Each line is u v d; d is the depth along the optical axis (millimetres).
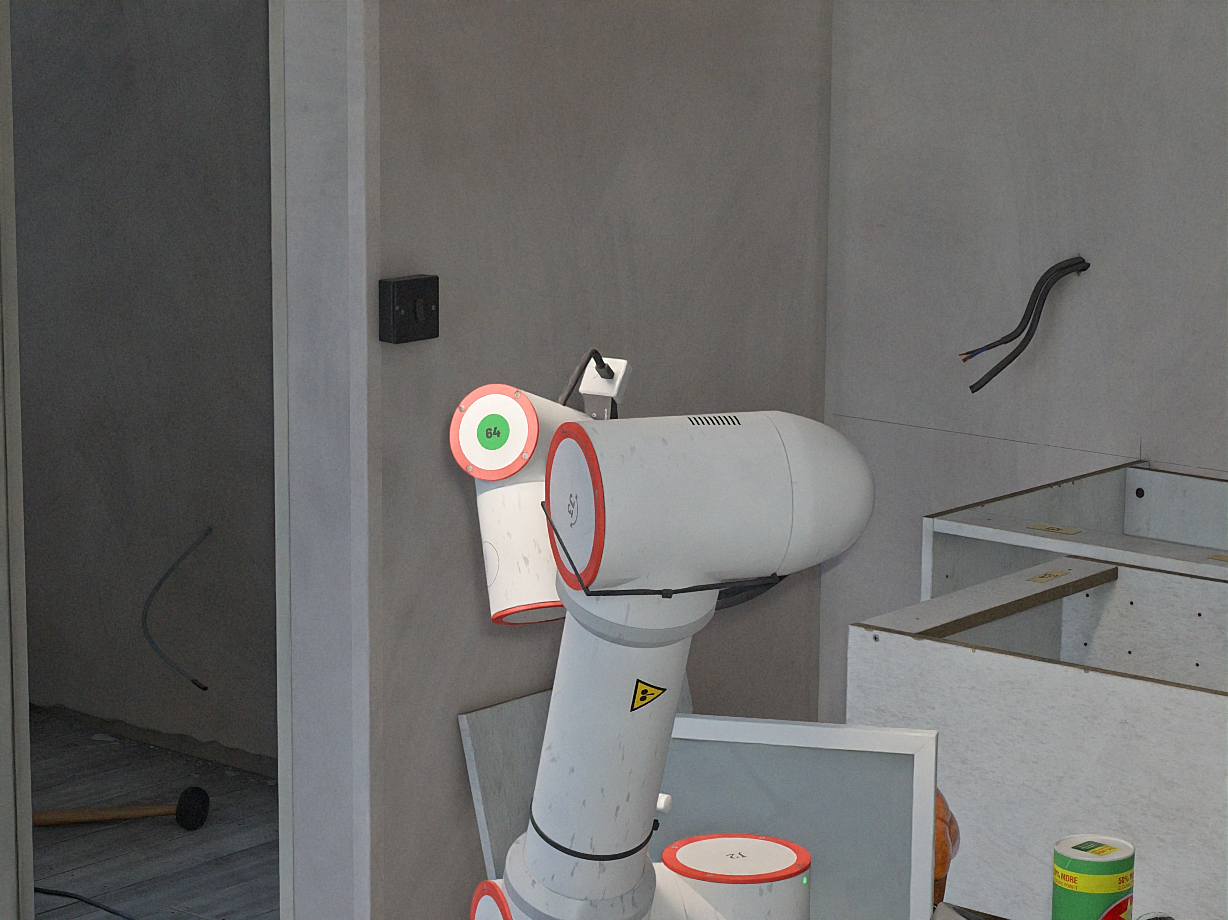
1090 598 4008
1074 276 4720
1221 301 4564
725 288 4824
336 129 4220
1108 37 4626
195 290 5999
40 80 6211
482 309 4410
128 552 6234
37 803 5889
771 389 4946
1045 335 4768
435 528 4394
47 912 5281
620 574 2141
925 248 4889
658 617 2172
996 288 4814
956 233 4848
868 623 3664
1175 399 4636
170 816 5815
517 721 4542
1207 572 3990
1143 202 4626
